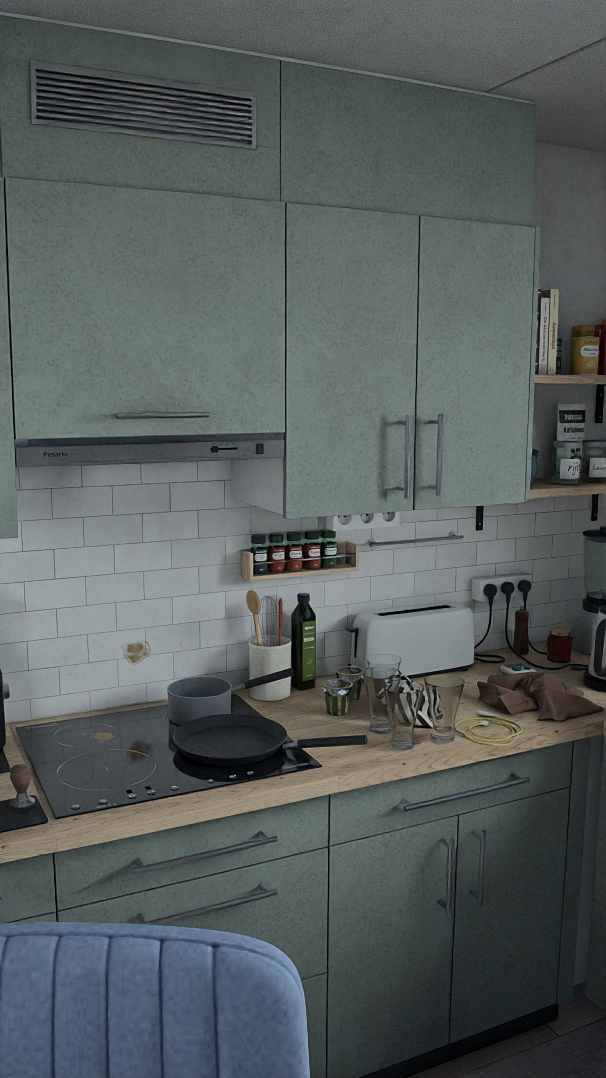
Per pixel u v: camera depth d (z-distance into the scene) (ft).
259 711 7.586
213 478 7.740
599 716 7.468
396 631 8.242
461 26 5.872
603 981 7.755
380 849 6.755
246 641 8.104
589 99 7.368
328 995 6.751
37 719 7.377
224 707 7.271
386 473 7.174
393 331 7.013
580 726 7.287
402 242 6.933
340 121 6.669
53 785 6.122
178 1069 3.610
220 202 6.267
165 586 7.695
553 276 9.025
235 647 8.066
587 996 7.951
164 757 6.598
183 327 6.286
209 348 6.390
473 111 7.147
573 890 7.731
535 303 7.563
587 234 9.136
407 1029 7.146
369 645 8.186
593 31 5.920
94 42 5.840
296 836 6.413
